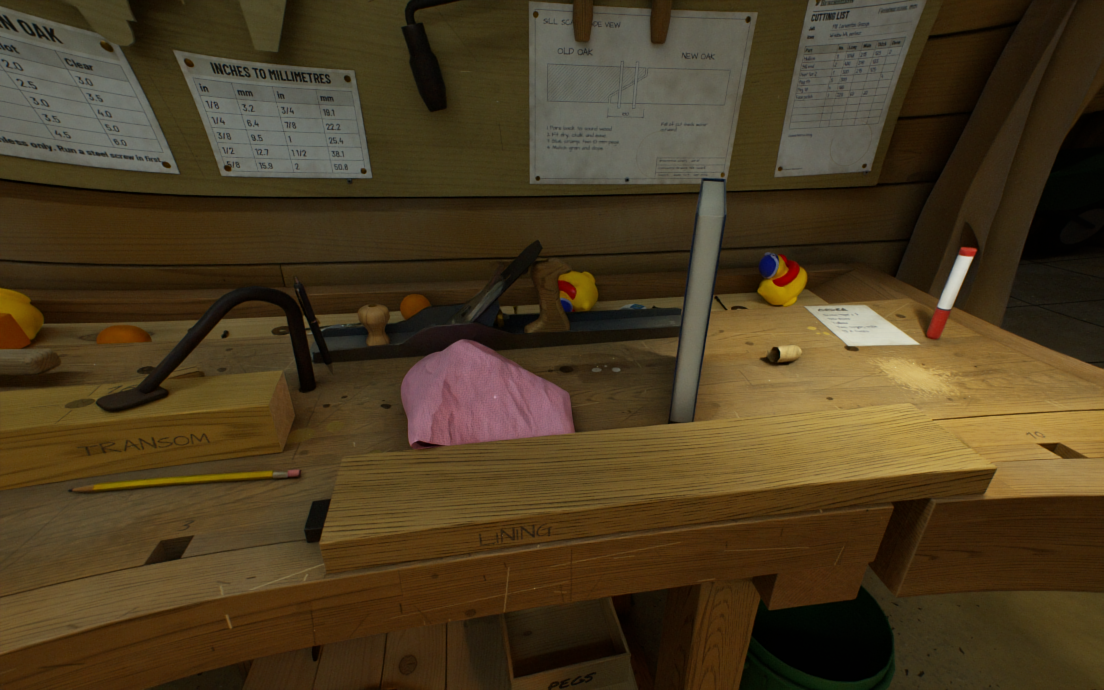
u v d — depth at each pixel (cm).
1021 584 64.5
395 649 104.7
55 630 44.1
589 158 98.6
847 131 105.2
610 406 69.0
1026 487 58.8
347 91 87.3
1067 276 368.5
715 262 56.1
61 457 55.6
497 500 49.5
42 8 80.5
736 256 115.4
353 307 99.4
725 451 56.4
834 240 117.9
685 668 75.4
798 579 58.9
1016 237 107.2
